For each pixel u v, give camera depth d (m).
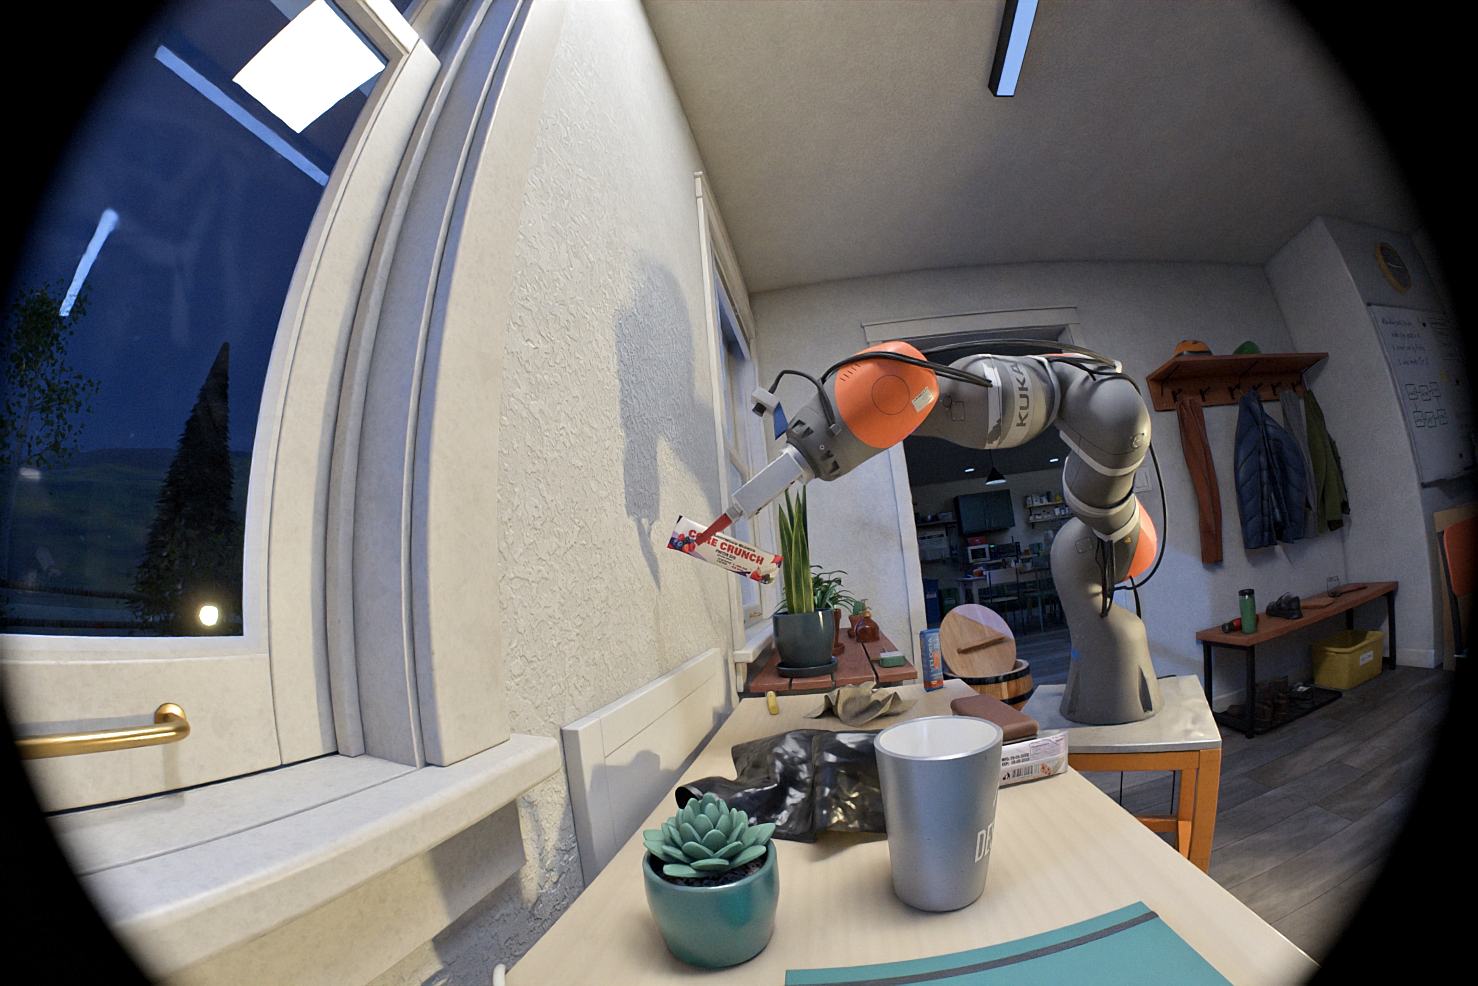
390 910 0.155
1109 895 0.189
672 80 1.141
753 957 0.213
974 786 0.234
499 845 0.246
